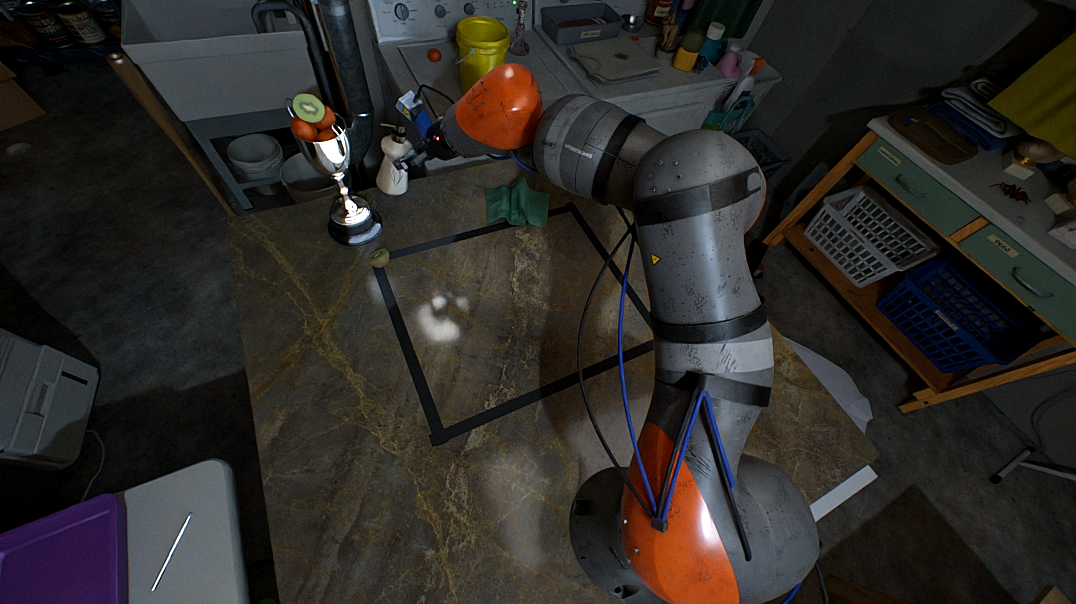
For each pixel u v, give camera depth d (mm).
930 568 1657
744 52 2624
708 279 416
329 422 842
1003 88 1612
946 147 1619
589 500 771
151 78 1528
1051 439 1969
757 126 2809
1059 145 1407
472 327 1000
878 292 2144
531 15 1693
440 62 1511
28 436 1276
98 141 2290
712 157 395
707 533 416
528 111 639
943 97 1929
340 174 921
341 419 848
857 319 2309
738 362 429
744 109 1958
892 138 1691
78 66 2597
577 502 811
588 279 1124
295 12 1547
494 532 775
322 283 1011
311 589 696
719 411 430
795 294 2349
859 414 1976
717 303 423
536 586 739
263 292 978
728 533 414
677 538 423
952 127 1749
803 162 2607
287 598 686
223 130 1795
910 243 2230
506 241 1158
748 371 429
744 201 417
